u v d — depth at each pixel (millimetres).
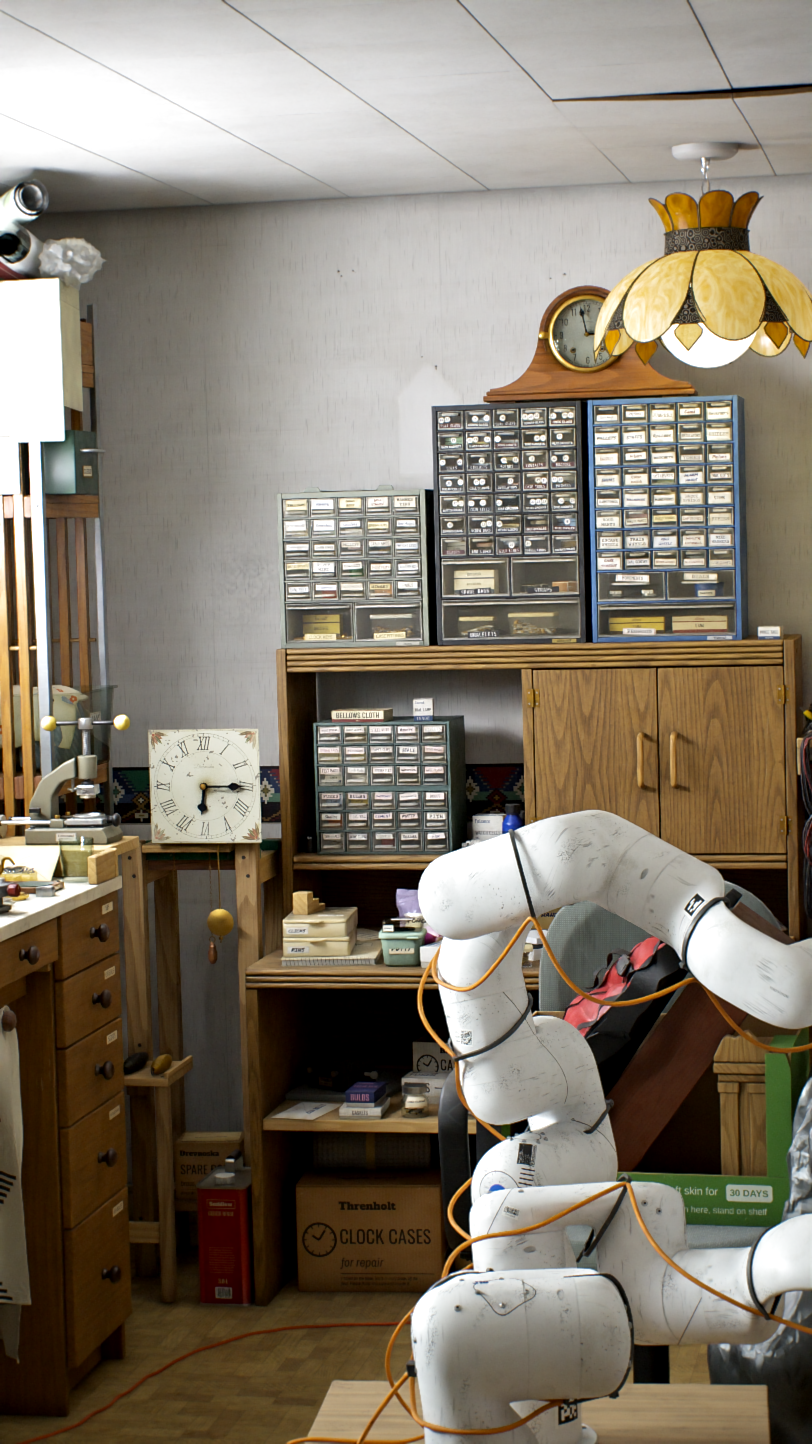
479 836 5687
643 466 5504
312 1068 5615
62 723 5126
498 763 5886
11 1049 4376
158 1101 5436
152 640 6020
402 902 5557
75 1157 4774
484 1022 2669
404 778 5739
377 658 5617
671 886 2541
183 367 5961
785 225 5684
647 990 4053
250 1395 4861
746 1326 2372
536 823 2563
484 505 5751
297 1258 5512
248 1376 4971
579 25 3921
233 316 5931
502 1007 2672
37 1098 4737
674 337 5170
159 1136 5441
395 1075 5735
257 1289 5417
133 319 5976
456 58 4169
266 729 5983
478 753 5893
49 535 6049
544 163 5392
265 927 5783
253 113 4657
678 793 5513
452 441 5576
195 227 5933
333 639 5654
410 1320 5295
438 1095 5493
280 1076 5549
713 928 2474
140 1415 4767
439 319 5842
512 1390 2144
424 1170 5601
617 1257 2455
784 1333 3082
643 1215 2452
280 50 4058
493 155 5258
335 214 5870
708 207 5115
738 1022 4074
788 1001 2426
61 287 5289
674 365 5750
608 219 5755
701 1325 2404
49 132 4811
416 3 3725
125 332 5982
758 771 5477
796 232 5680
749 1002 2451
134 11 3728
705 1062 4091
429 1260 5480
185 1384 4934
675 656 5493
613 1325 2142
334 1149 5655
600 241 5762
